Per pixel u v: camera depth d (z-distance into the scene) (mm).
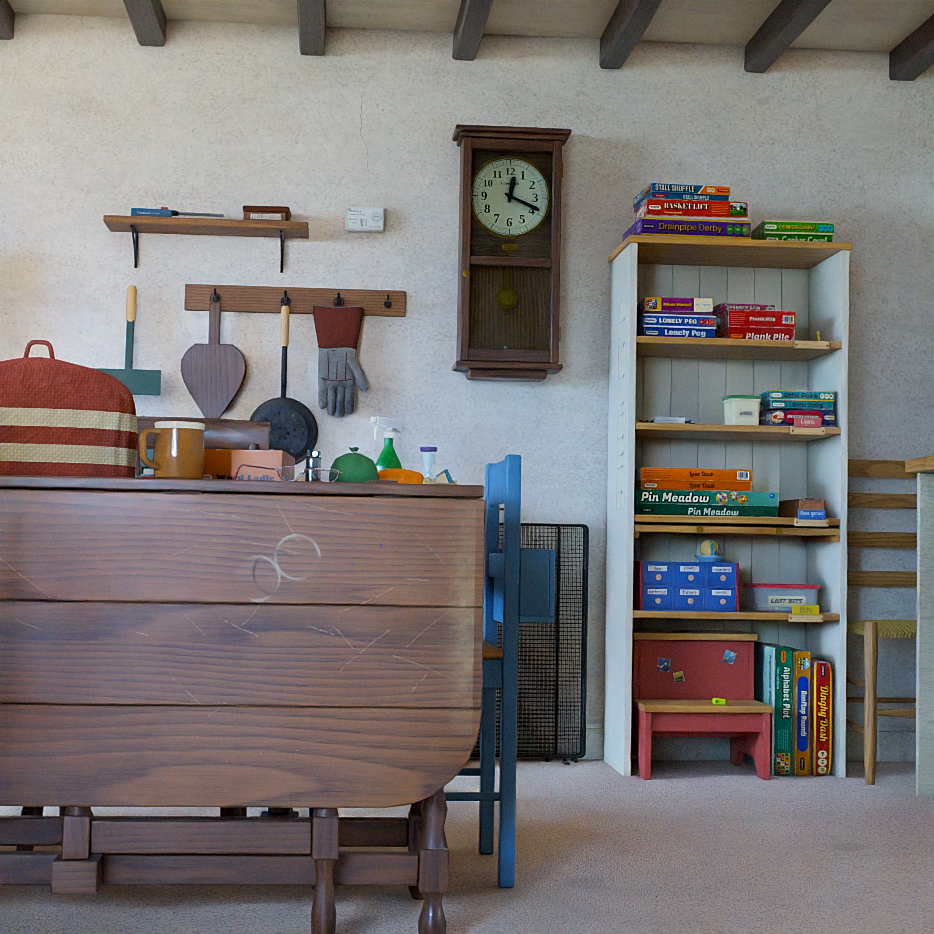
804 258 4787
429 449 2845
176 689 2447
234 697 2454
